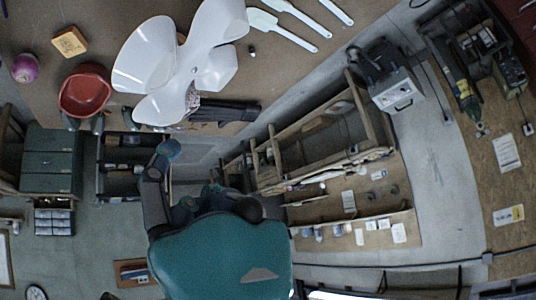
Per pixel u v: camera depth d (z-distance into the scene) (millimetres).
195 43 349
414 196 1850
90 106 544
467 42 1047
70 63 386
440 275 1481
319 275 2824
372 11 430
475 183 1340
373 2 402
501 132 1142
